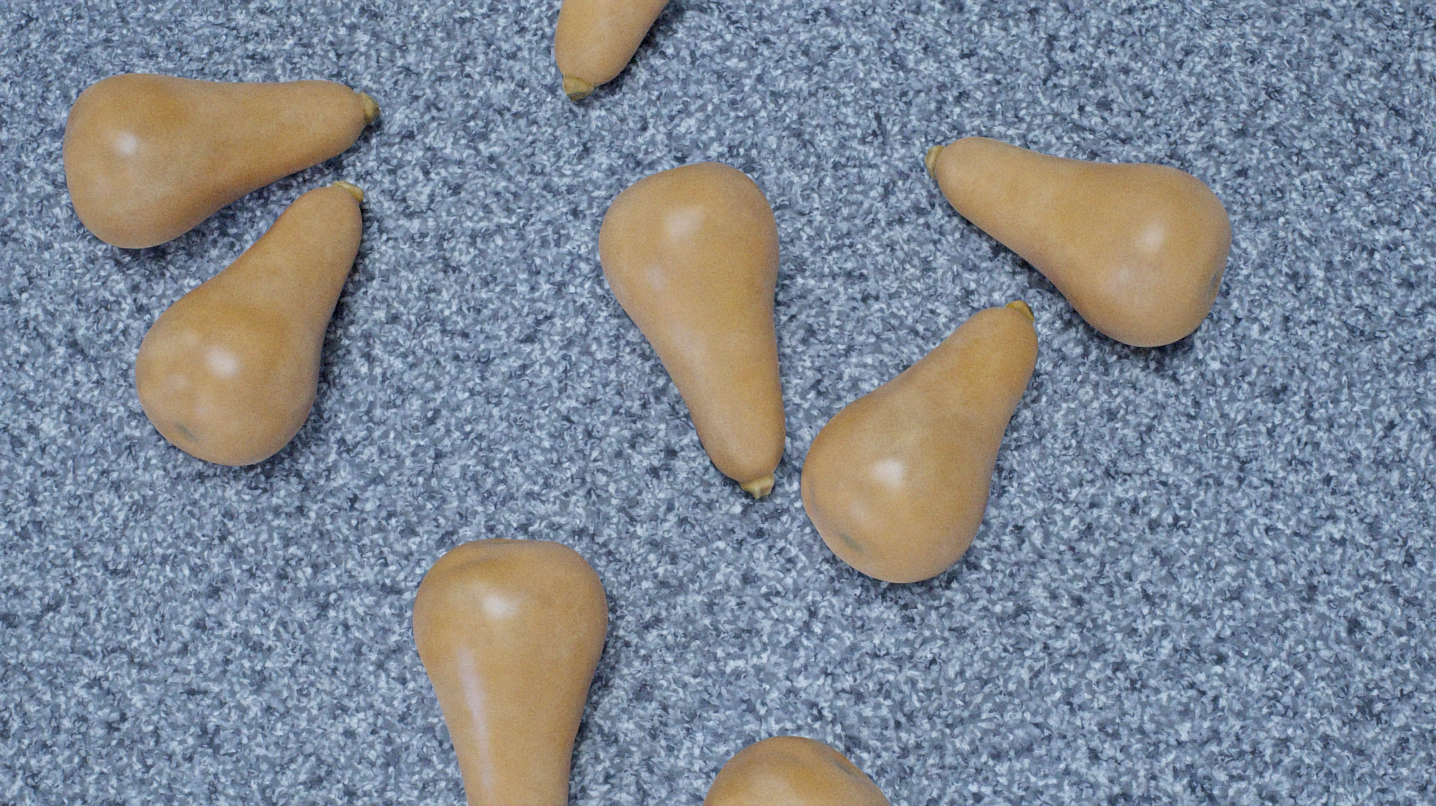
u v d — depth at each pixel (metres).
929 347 0.835
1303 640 0.806
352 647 0.804
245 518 0.816
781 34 0.868
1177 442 0.826
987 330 0.803
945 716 0.798
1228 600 0.810
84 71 0.863
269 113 0.814
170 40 0.867
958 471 0.761
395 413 0.827
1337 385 0.832
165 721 0.796
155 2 0.871
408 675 0.801
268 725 0.796
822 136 0.857
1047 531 0.817
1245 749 0.795
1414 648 0.805
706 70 0.864
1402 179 0.854
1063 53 0.867
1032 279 0.842
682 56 0.866
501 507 0.818
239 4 0.871
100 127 0.785
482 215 0.848
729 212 0.779
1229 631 0.807
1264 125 0.860
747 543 0.815
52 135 0.856
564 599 0.749
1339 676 0.803
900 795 0.791
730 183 0.786
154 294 0.839
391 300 0.839
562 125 0.858
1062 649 0.805
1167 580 0.812
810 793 0.727
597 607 0.762
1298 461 0.824
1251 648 0.805
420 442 0.824
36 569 0.810
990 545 0.815
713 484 0.821
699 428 0.802
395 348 0.834
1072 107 0.861
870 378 0.832
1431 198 0.852
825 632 0.806
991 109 0.860
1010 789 0.791
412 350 0.833
